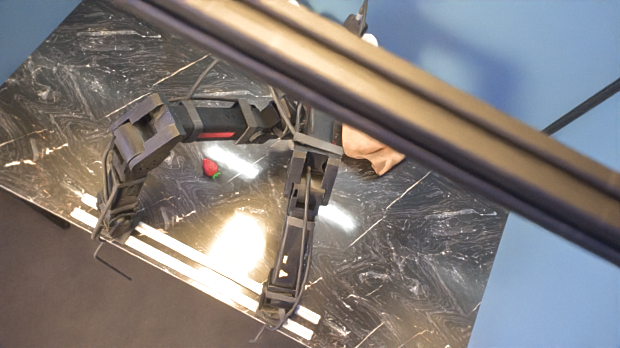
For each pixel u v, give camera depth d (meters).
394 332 1.128
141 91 1.229
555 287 0.929
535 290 0.990
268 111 0.986
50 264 1.736
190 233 1.122
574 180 0.141
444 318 1.163
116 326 1.703
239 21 0.134
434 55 1.265
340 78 0.133
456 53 1.223
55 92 1.185
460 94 0.139
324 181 0.832
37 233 1.765
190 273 1.071
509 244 1.206
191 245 1.113
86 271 1.749
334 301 1.128
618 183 0.138
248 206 1.172
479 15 1.091
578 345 0.790
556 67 1.120
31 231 1.764
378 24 1.260
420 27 1.203
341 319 1.116
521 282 1.058
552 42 1.066
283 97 0.985
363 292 1.149
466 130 0.140
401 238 1.217
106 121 1.182
